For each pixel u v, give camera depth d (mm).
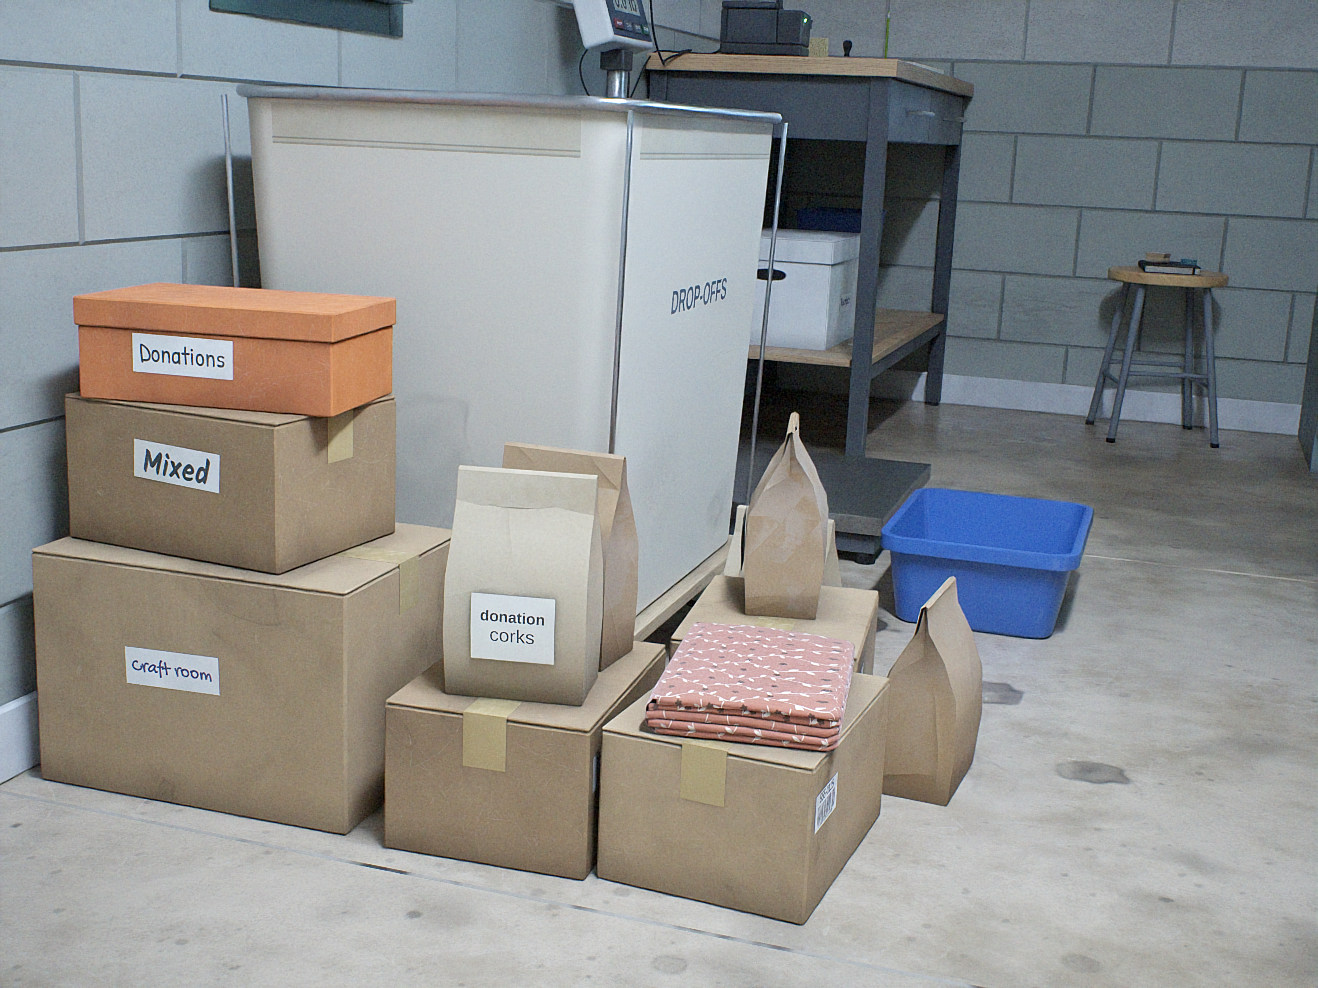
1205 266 4555
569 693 1687
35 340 1832
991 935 1589
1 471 1802
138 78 1959
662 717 1615
